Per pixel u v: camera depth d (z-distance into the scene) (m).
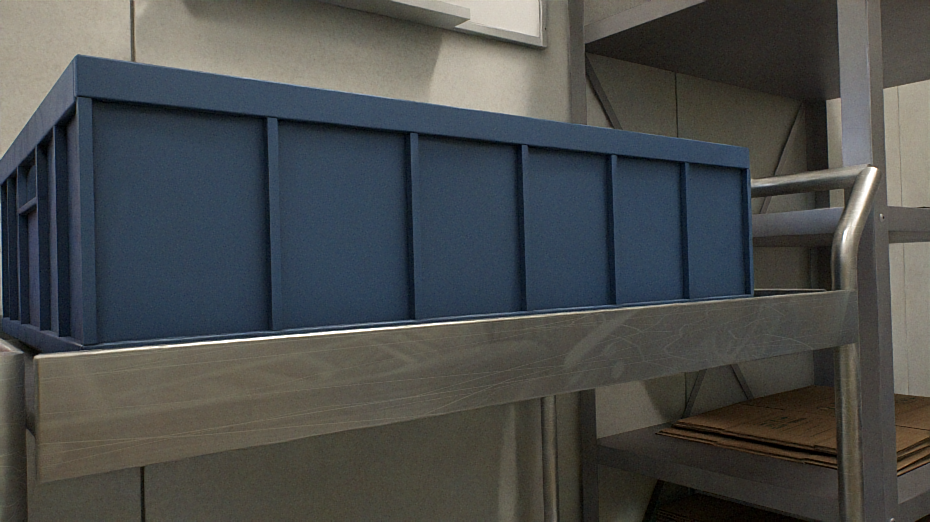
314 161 0.451
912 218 0.930
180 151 0.403
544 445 1.132
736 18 1.120
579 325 0.508
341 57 1.001
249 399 0.365
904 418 1.222
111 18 0.827
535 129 0.556
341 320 0.459
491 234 0.535
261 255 0.429
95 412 0.323
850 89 0.882
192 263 0.405
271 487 0.925
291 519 0.940
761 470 1.041
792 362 1.678
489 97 1.158
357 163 0.469
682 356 0.576
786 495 0.956
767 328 0.650
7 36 0.766
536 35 1.205
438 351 0.435
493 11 1.151
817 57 1.348
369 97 0.469
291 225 0.441
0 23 0.763
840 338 0.729
